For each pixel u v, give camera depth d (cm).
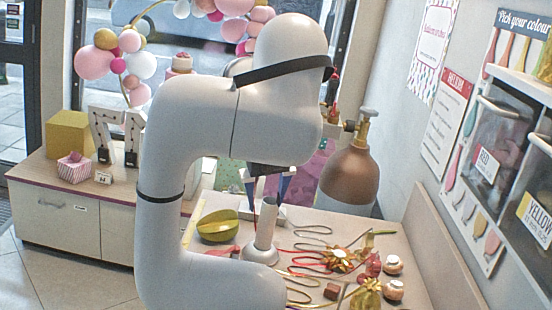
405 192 129.0
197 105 38.9
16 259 197.2
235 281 44.8
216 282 44.5
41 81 220.1
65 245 200.6
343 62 218.2
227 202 116.0
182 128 39.1
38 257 202.9
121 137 243.1
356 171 133.4
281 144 39.9
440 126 108.8
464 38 101.3
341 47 216.7
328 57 42.6
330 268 95.7
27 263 196.8
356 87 214.3
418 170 121.1
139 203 41.7
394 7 179.0
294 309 82.3
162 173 40.3
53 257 205.9
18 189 188.9
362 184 134.0
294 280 90.8
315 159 179.3
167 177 40.7
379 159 166.1
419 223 107.3
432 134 113.6
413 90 137.0
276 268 93.6
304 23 42.3
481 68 88.3
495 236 71.3
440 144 106.9
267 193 187.9
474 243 79.3
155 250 42.3
